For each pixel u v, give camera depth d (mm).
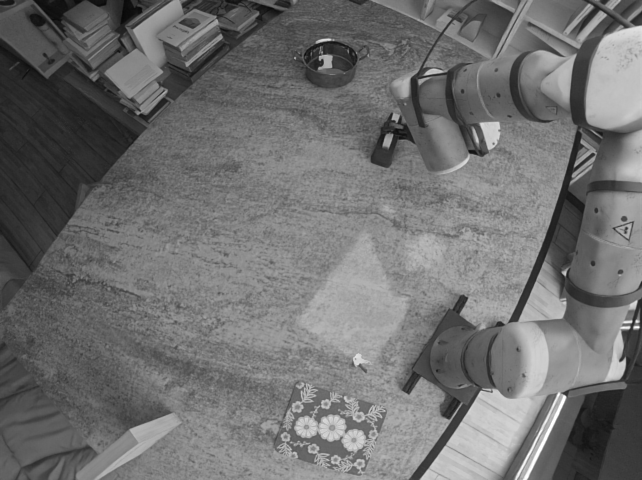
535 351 388
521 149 1009
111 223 928
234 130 1022
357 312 850
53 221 1890
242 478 713
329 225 922
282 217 930
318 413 768
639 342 361
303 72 1099
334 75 1012
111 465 524
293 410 770
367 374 801
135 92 1106
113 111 1260
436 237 911
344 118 1034
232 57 1131
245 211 936
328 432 753
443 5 1409
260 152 995
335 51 1104
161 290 866
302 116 1036
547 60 341
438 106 545
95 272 880
